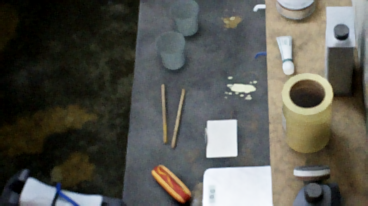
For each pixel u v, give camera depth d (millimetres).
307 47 2008
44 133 3616
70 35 3946
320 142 1810
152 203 2406
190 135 2544
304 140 1788
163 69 2698
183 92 2629
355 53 1994
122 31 3955
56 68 3829
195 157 2497
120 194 3429
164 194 2423
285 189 1776
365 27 1812
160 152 2509
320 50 2002
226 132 2545
